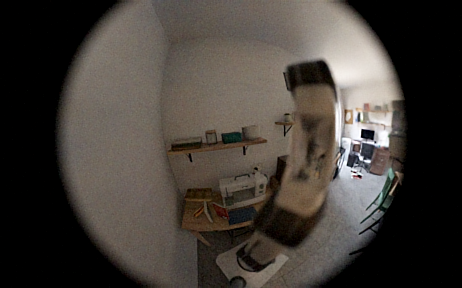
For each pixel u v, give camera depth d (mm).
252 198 697
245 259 125
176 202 688
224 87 829
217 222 522
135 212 173
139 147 399
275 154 1039
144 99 450
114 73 116
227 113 871
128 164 266
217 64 775
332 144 89
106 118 134
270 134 986
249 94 882
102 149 109
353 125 1221
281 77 921
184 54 677
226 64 792
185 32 498
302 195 106
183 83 746
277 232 92
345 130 1623
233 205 664
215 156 907
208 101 823
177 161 841
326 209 611
